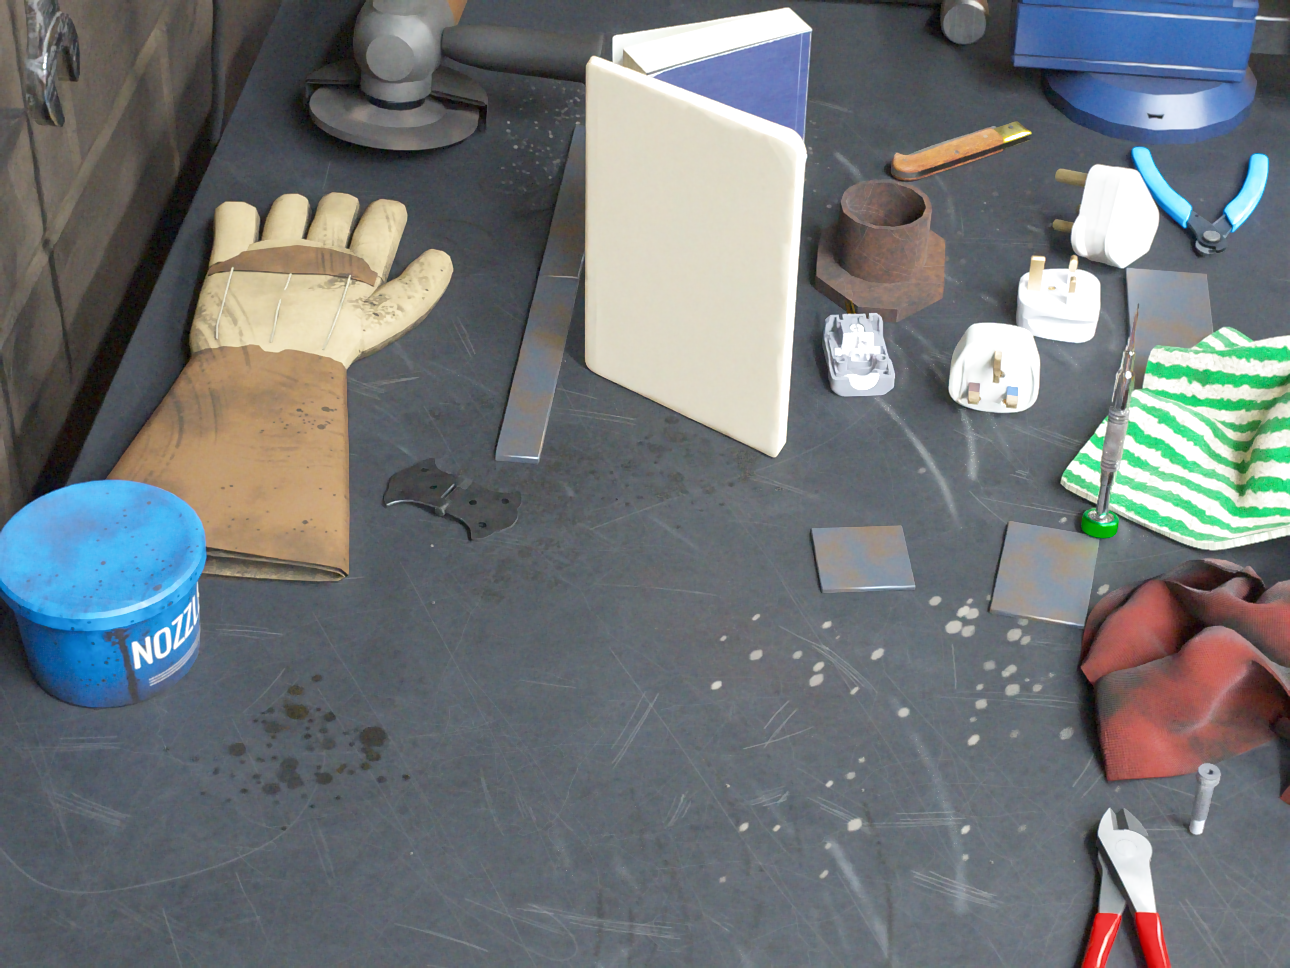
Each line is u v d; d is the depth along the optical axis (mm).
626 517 1397
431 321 1535
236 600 1338
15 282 1515
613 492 1413
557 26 1817
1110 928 1162
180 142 1862
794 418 1469
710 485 1420
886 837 1217
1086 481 1416
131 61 1719
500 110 1726
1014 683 1301
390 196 1641
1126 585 1323
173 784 1234
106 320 1709
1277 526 1377
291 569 1348
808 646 1320
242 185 1647
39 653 1258
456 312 1543
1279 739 1274
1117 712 1256
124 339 1756
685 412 1464
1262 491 1388
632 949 1160
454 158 1678
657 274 1418
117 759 1246
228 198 1635
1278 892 1195
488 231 1612
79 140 1618
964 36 1796
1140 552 1383
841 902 1185
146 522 1275
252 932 1163
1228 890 1195
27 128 1513
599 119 1382
